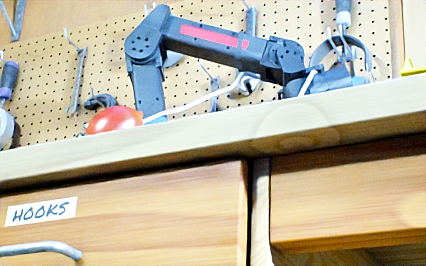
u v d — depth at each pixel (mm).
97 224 791
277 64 1321
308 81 1291
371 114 679
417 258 1033
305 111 710
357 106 688
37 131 1805
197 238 730
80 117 1762
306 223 707
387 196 683
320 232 698
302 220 710
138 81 1330
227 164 749
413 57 1469
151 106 1307
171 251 738
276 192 734
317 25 1570
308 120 705
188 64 1682
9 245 832
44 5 2010
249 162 773
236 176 739
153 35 1348
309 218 708
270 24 1626
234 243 711
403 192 678
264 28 1628
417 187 675
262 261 712
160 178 778
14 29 2015
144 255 750
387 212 677
